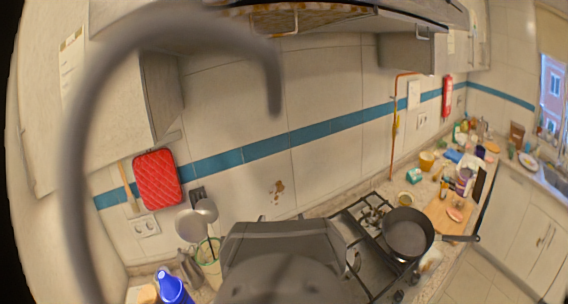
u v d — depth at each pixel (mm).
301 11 279
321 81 757
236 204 731
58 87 127
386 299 496
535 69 580
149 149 521
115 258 484
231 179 698
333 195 940
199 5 178
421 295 464
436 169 1039
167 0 128
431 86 1135
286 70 686
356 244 728
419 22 367
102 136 218
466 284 977
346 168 932
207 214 512
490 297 715
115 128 231
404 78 975
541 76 547
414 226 669
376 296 495
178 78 513
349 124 871
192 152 609
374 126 948
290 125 747
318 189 888
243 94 642
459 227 609
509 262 708
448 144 1267
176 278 434
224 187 693
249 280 73
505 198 853
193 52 474
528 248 505
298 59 694
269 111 65
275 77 51
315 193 886
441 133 1346
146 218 562
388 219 714
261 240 142
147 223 574
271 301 60
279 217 834
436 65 575
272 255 90
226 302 64
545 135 567
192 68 545
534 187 531
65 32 111
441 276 486
